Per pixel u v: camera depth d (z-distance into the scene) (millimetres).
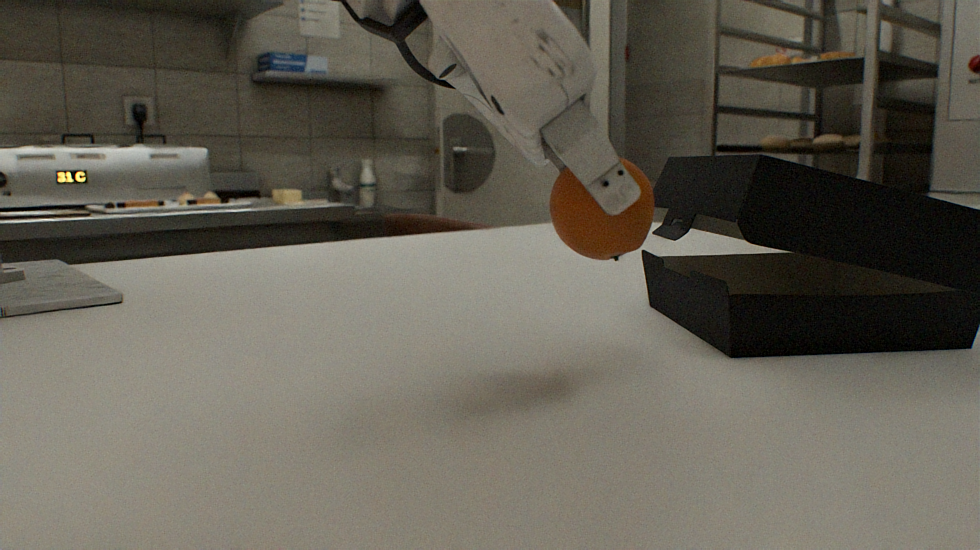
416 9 329
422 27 2660
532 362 392
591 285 641
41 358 404
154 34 2077
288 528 212
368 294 604
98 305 560
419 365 388
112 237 1470
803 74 1971
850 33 2269
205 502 229
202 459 263
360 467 256
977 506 220
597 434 286
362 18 332
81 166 1710
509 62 239
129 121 2055
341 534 209
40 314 529
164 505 227
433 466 257
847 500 226
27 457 264
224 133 2243
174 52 2119
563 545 202
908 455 260
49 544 202
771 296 385
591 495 233
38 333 467
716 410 312
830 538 203
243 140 2285
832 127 2350
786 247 379
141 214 1481
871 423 293
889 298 391
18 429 293
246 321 501
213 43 2188
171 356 408
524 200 2828
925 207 391
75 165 1701
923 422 293
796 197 380
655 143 4453
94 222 1419
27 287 595
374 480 245
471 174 2634
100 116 2012
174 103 2137
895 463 253
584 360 395
